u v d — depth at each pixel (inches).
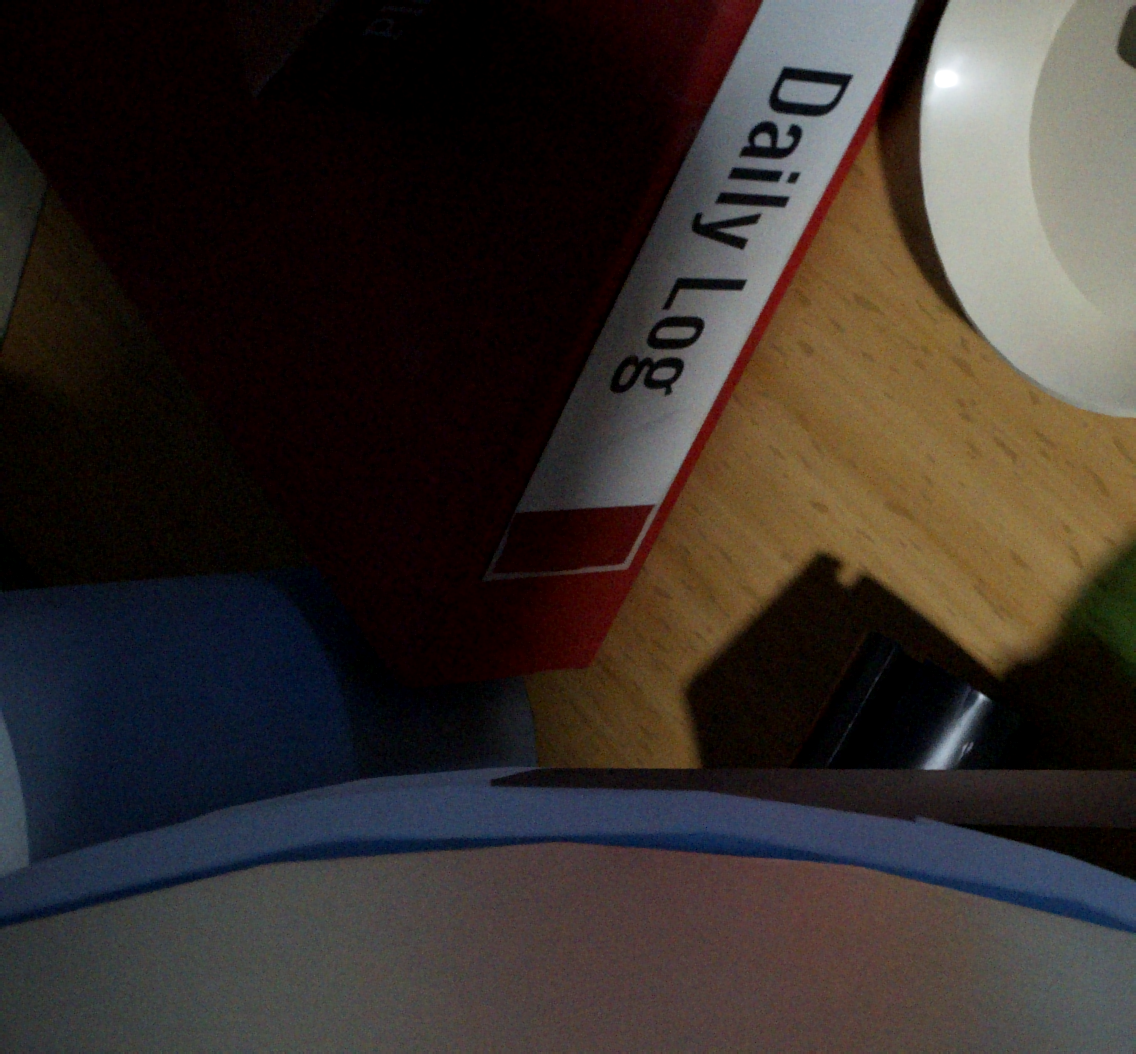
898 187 18.12
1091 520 17.37
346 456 19.94
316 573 21.52
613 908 2.01
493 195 18.23
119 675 19.13
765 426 19.41
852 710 17.28
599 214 17.40
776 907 2.05
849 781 3.49
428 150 18.74
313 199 19.91
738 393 19.55
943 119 16.84
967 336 17.89
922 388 18.25
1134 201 16.48
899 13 17.29
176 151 21.36
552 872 2.08
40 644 18.92
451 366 18.81
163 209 21.60
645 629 20.68
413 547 19.41
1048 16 16.62
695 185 17.37
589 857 2.12
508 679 21.64
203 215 21.13
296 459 20.47
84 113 22.46
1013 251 16.97
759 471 19.52
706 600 20.14
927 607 18.53
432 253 18.84
